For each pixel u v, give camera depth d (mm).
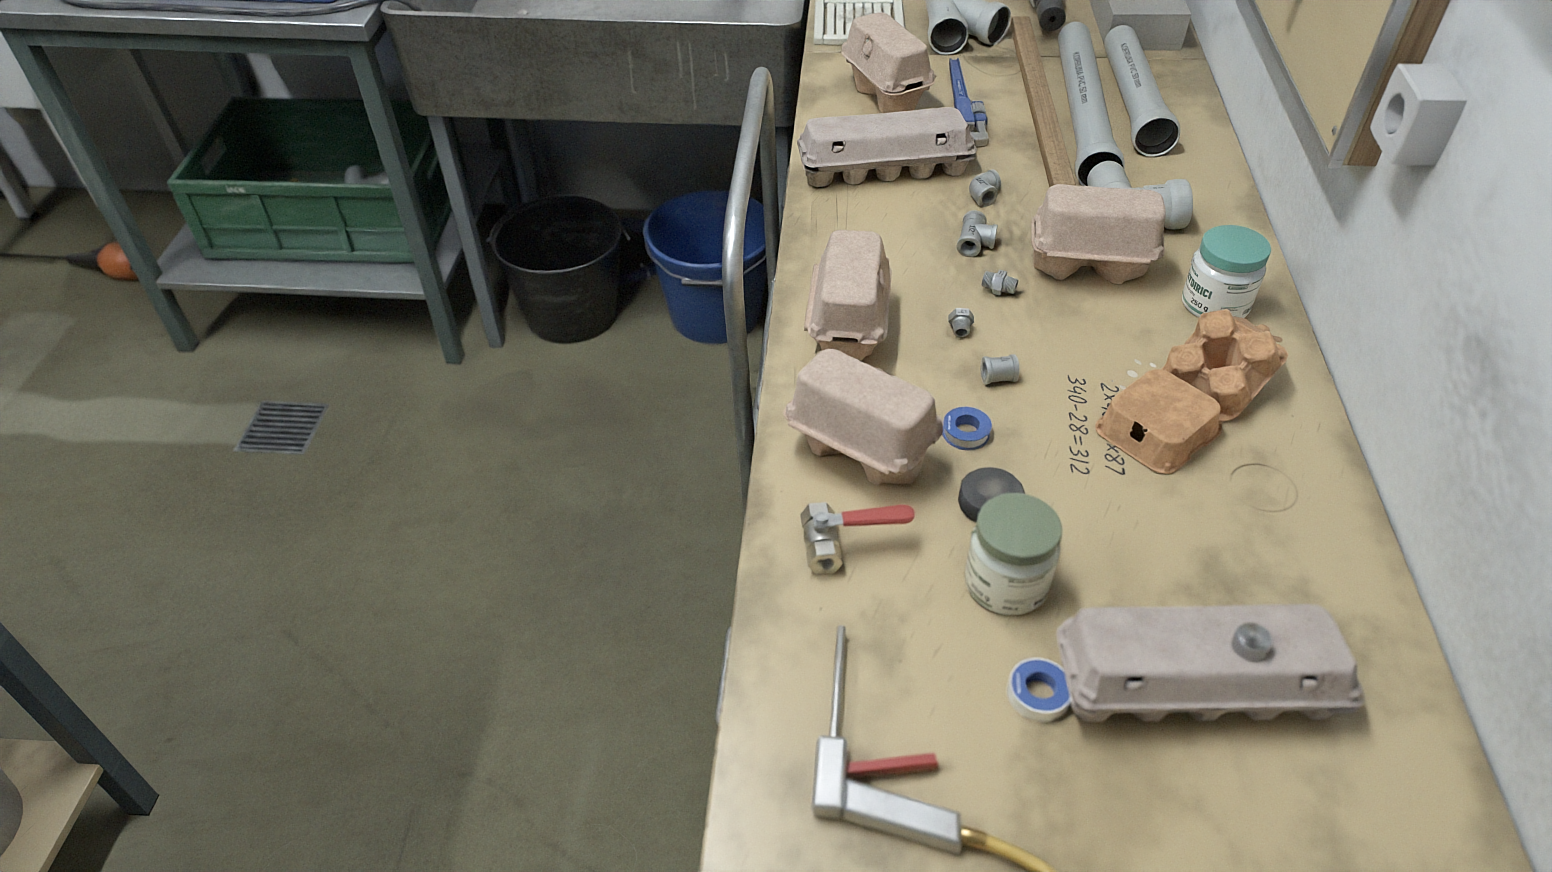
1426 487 1049
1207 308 1305
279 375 2463
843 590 1054
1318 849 875
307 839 1722
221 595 2047
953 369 1268
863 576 1065
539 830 1724
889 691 977
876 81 1620
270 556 2109
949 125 1502
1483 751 932
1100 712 929
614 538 2126
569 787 1773
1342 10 1177
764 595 1051
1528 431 900
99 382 2455
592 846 1705
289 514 2181
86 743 1599
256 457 2290
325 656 1952
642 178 2825
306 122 2551
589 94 2001
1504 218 948
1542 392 885
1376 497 1125
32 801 1593
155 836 1730
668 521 2154
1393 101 1076
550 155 2797
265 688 1909
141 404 2404
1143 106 1565
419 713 1870
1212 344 1215
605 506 2183
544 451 2290
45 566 2101
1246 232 1291
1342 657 914
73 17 1924
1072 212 1304
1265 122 1508
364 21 1896
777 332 1318
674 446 2294
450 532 2143
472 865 1688
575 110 2028
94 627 2003
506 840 1714
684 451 2284
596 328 2519
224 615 2016
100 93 2778
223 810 1757
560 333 2496
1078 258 1325
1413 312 1089
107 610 2028
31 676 1484
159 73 2723
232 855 1707
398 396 2411
